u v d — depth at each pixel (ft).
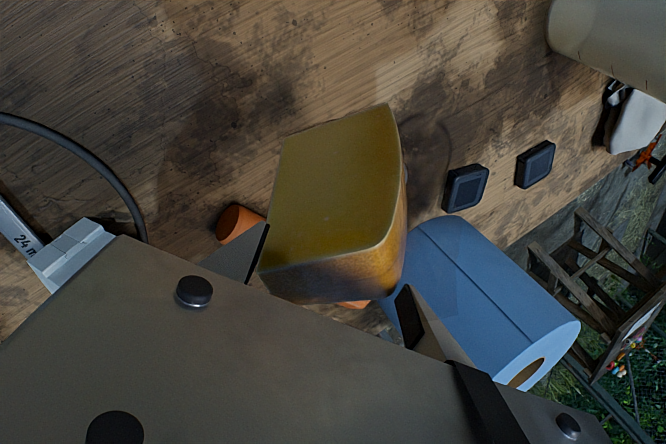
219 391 0.164
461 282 1.337
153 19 0.752
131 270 0.203
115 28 0.729
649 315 7.342
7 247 0.872
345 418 0.183
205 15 0.792
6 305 0.955
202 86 0.878
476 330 1.226
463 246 1.441
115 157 0.880
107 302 0.177
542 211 1.983
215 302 0.213
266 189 1.126
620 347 7.954
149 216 1.009
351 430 0.178
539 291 1.290
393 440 0.184
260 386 0.177
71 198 0.884
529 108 1.446
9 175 0.786
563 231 9.129
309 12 0.886
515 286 1.285
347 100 1.072
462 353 0.421
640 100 1.537
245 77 0.910
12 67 0.677
